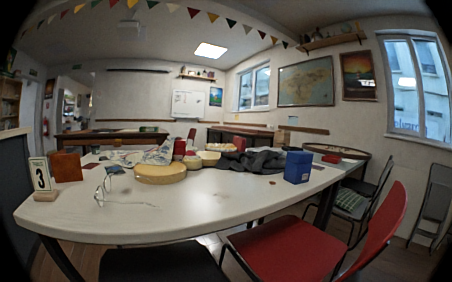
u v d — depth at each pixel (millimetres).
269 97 2742
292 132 2303
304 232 570
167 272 335
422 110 565
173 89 3628
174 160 569
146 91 3296
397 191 233
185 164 518
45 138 1805
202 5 1271
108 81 2713
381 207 308
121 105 3027
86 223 151
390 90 950
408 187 685
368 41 976
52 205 134
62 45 1096
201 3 1230
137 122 3318
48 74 1493
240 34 2217
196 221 242
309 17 1389
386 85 996
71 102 3296
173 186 377
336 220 1223
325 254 404
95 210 194
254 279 349
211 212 277
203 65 3893
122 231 172
